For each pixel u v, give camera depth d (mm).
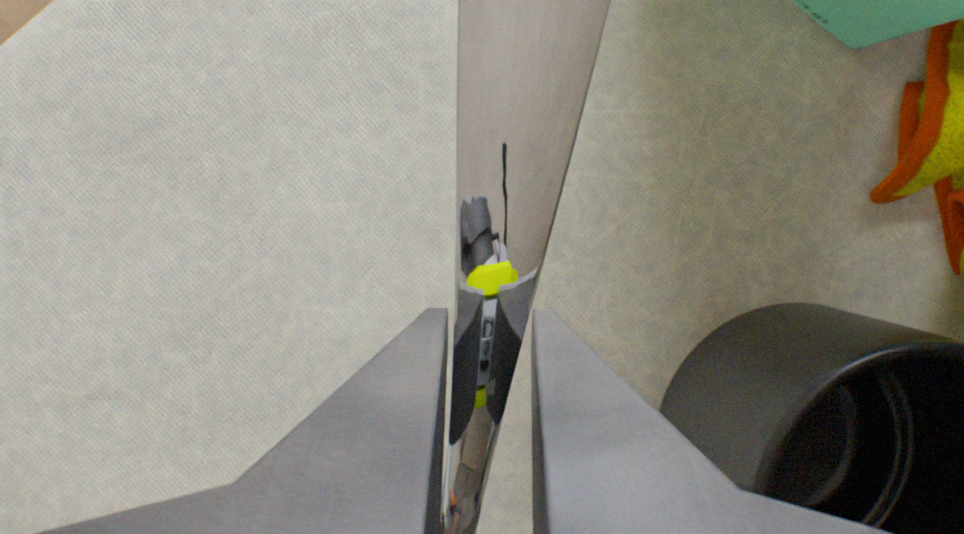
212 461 329
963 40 345
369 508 96
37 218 319
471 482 136
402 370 122
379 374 121
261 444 331
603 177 339
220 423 329
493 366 128
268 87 325
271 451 105
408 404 114
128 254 323
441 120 332
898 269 353
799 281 349
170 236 324
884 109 349
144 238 323
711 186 343
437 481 118
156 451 327
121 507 327
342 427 110
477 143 123
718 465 272
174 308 325
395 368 122
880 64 348
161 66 321
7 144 317
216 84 323
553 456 105
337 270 331
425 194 333
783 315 309
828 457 346
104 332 323
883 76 348
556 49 122
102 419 325
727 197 344
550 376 121
